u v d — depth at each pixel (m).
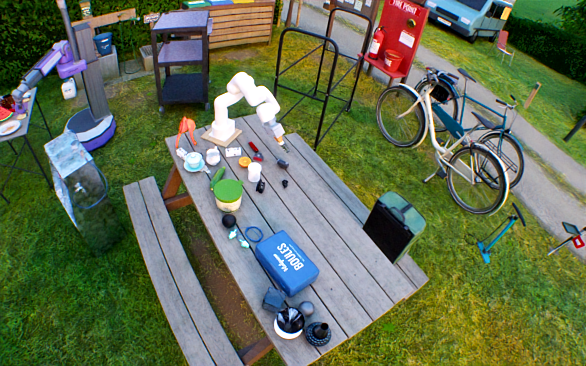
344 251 1.482
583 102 7.391
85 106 3.258
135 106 3.335
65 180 1.448
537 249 2.564
